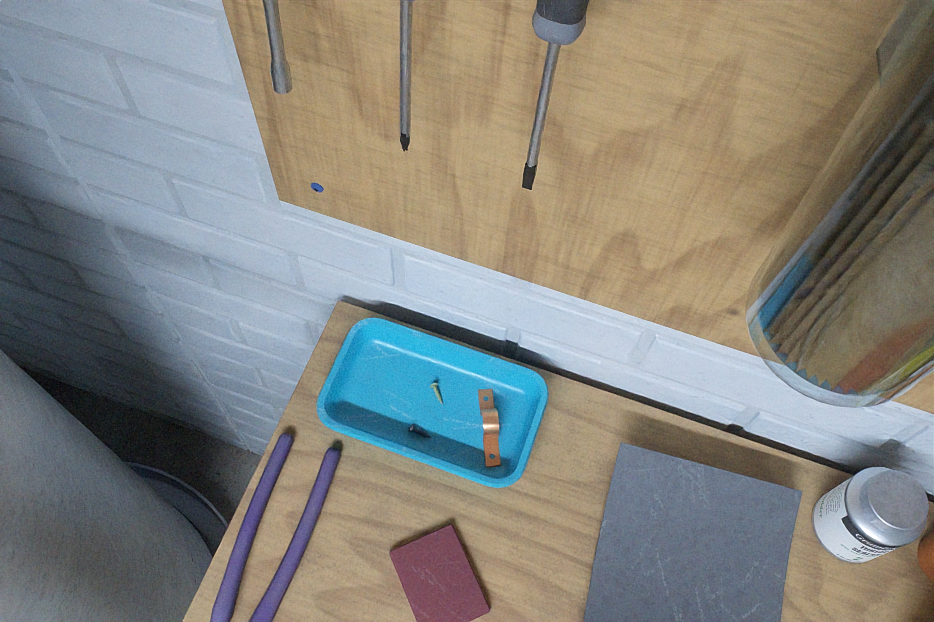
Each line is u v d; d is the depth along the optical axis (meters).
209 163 0.735
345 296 0.874
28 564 0.755
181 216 0.858
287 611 0.724
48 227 1.000
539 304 0.746
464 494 0.773
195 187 0.785
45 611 0.799
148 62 0.645
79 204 0.909
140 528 1.067
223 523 1.559
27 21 0.646
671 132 0.480
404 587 0.727
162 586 1.123
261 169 0.723
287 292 0.918
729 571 0.741
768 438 0.815
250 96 0.592
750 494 0.754
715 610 0.727
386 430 0.794
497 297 0.762
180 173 0.769
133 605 1.016
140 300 1.108
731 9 0.397
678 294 0.619
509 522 0.763
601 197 0.552
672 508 0.753
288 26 0.516
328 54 0.525
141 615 1.045
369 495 0.771
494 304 0.776
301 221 0.771
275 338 1.055
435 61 0.497
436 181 0.602
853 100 0.417
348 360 0.809
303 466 0.781
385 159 0.601
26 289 1.244
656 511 0.753
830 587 0.746
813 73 0.412
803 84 0.419
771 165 0.475
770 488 0.754
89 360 1.474
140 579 1.038
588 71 0.462
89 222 0.945
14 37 0.671
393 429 0.795
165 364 1.328
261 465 0.780
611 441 0.800
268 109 0.598
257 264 0.882
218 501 1.613
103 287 1.115
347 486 0.774
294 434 0.794
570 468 0.787
